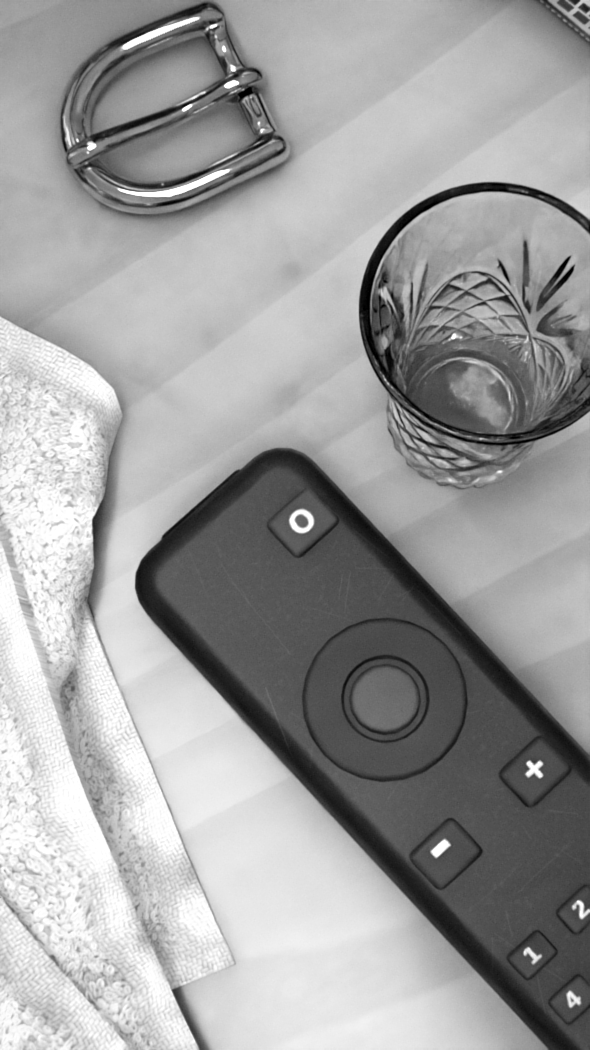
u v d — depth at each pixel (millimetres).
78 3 442
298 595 404
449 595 420
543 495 423
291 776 414
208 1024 405
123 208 428
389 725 398
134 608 419
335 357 428
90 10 441
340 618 403
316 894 410
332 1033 405
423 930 408
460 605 420
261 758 414
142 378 428
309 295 431
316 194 434
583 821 397
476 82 439
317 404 427
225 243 432
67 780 385
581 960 392
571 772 398
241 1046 405
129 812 408
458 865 393
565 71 439
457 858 394
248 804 413
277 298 430
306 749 399
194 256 432
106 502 423
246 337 429
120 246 432
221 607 404
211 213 434
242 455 425
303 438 425
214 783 413
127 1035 388
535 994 391
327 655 401
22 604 397
